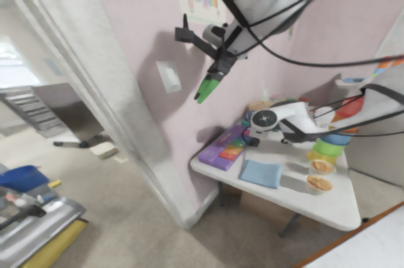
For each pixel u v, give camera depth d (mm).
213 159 592
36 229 757
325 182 426
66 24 227
